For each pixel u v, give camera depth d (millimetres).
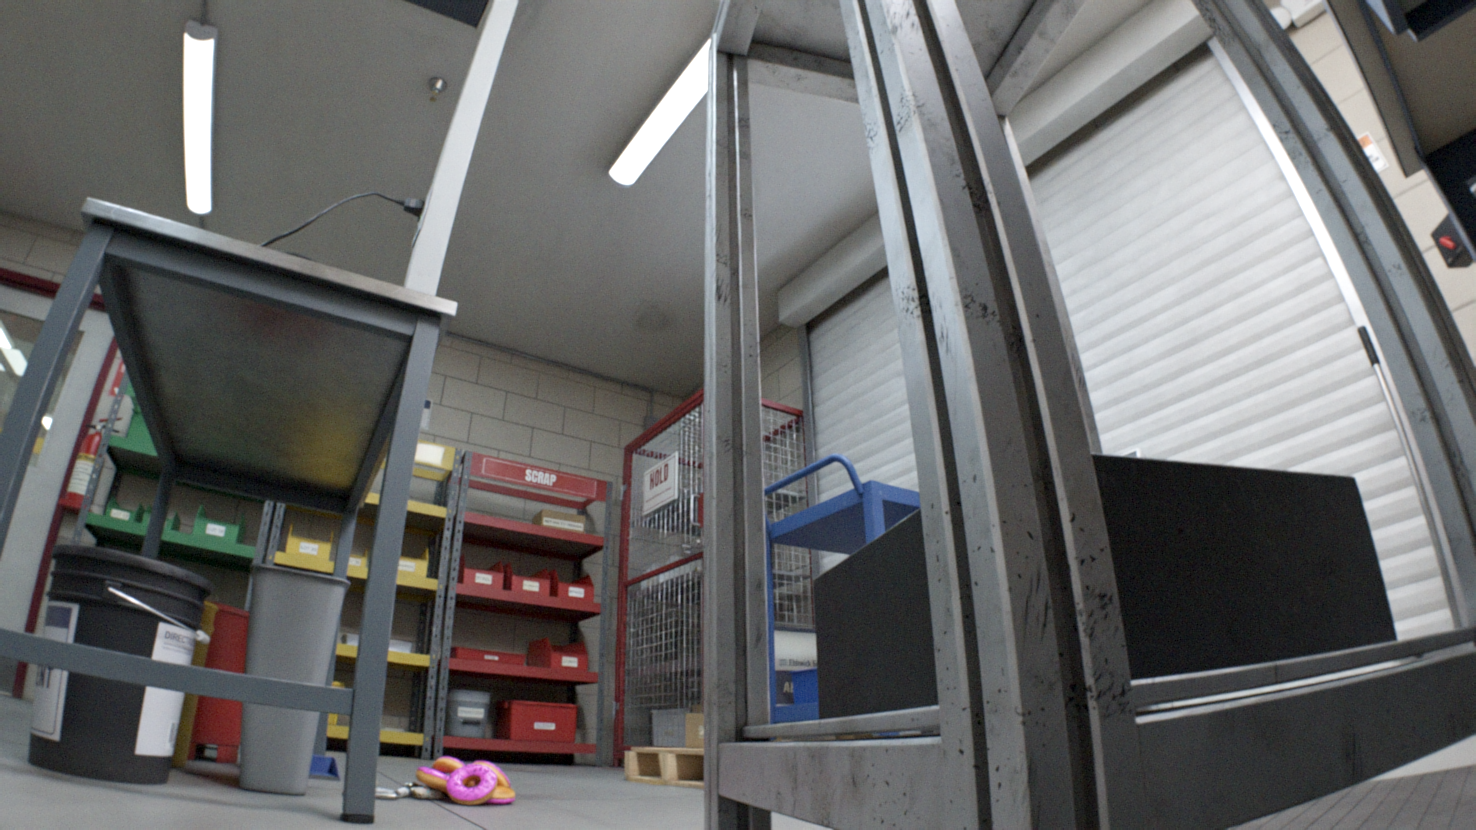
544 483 3902
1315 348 1734
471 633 3785
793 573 3425
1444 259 1170
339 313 1161
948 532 202
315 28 2312
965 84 261
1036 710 159
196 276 1028
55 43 2102
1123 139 2482
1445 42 627
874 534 1899
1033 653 165
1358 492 329
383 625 1022
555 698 3912
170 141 2710
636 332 4414
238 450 1840
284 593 1196
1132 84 2368
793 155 3076
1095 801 154
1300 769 170
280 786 1082
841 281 3599
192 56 2245
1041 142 2684
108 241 948
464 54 2510
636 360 4728
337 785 1389
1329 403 1666
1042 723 158
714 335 601
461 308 4119
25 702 2218
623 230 3534
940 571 203
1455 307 1423
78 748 805
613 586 4391
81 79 2296
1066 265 2617
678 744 3039
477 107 1515
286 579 1205
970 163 248
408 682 3489
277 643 1161
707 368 615
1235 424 1908
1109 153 2534
